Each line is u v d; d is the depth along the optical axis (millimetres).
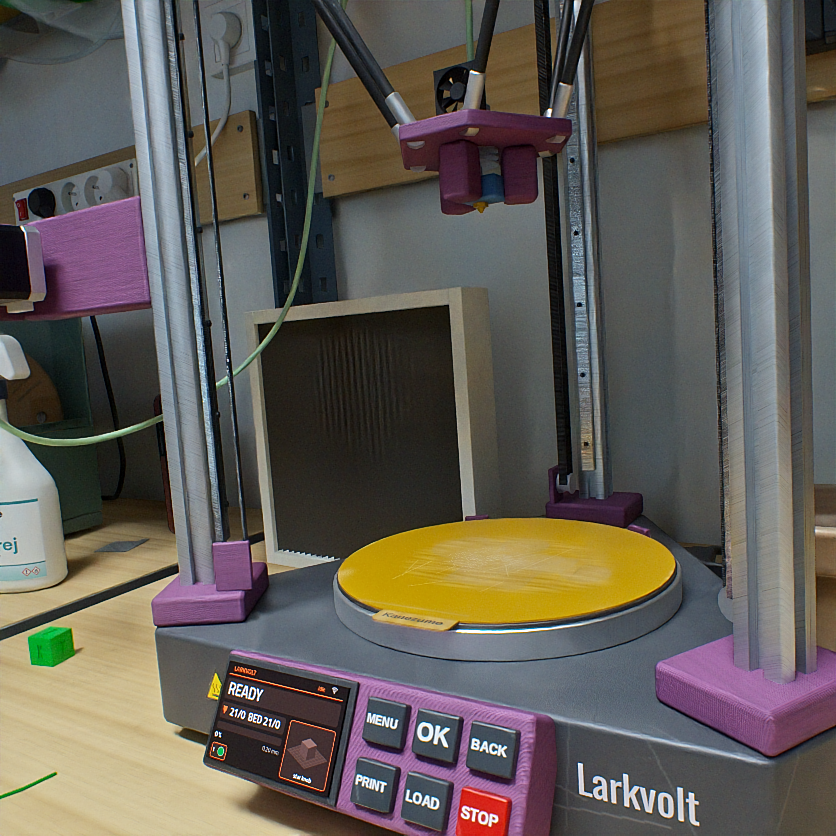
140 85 380
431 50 780
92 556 781
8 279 405
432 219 803
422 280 819
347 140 810
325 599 415
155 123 387
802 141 240
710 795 245
